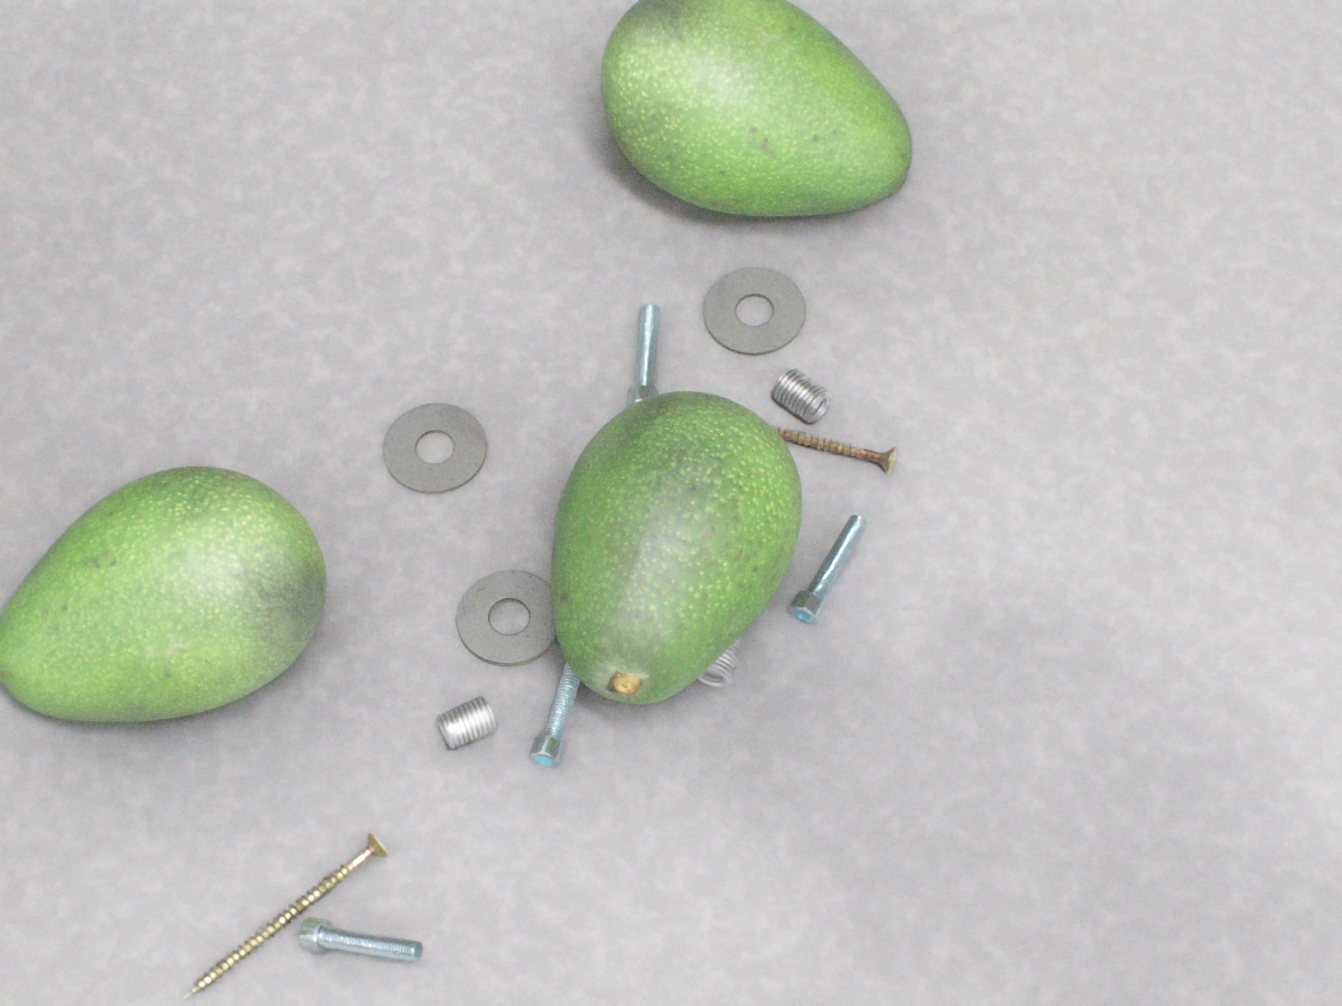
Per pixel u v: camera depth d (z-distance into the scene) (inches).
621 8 45.12
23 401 42.64
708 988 38.49
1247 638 40.28
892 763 39.72
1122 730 39.78
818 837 39.31
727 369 42.38
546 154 44.06
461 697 40.39
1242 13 44.61
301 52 45.02
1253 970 38.30
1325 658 40.10
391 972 38.76
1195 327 42.36
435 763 39.99
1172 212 43.18
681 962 38.66
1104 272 42.80
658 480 38.61
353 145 44.27
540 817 39.60
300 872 39.41
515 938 38.89
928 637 40.48
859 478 41.55
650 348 42.26
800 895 38.98
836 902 38.92
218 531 38.45
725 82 41.23
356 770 39.99
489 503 41.63
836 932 38.75
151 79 44.92
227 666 38.76
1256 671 40.06
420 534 41.46
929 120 44.03
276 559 38.63
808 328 42.61
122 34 45.30
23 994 38.84
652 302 42.90
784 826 39.40
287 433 42.24
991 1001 38.26
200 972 38.87
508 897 39.14
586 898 39.09
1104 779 39.50
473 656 40.64
